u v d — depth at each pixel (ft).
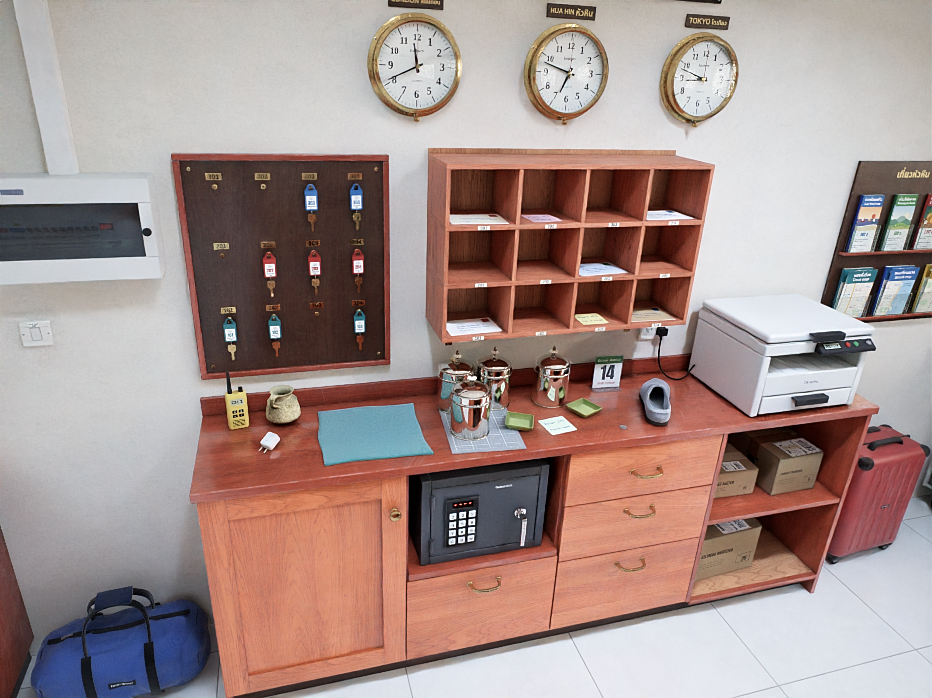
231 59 5.413
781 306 7.435
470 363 6.734
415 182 6.247
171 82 5.357
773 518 8.989
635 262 6.469
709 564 8.070
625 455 6.585
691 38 6.432
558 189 6.537
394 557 6.260
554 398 6.926
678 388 7.546
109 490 6.599
